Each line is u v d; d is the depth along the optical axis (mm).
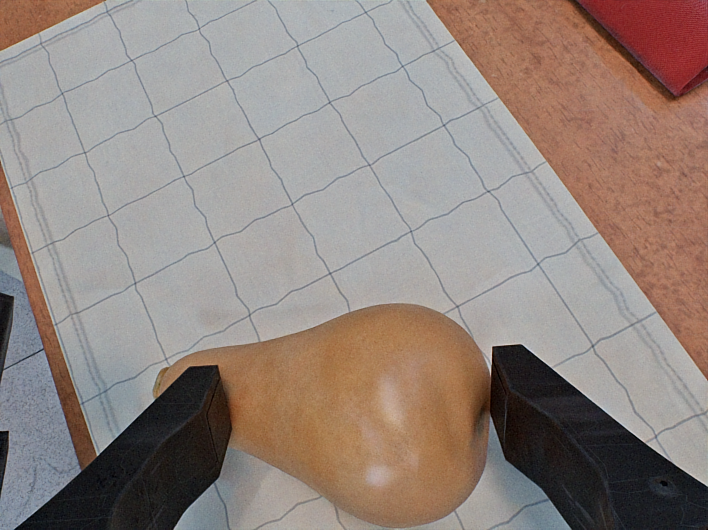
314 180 246
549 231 227
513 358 158
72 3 297
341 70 263
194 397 154
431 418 146
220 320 230
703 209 223
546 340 213
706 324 209
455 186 238
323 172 247
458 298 222
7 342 135
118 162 260
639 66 247
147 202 252
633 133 237
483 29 263
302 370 163
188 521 206
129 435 142
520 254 225
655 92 242
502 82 252
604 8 247
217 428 161
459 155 242
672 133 235
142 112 268
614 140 237
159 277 239
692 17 229
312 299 228
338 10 275
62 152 266
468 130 246
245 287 233
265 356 178
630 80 246
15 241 254
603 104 243
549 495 144
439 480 148
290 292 230
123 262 243
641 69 247
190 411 148
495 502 197
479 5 268
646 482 116
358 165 246
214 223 245
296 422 159
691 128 235
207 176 253
